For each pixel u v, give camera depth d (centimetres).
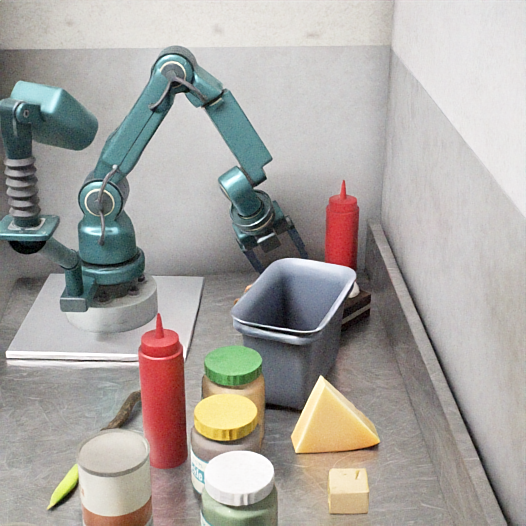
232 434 111.5
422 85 138.5
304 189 171.4
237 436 111.7
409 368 137.4
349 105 165.5
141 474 108.4
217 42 159.7
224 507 102.1
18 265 174.0
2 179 167.1
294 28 159.6
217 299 165.3
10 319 158.6
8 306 162.8
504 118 100.4
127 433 112.9
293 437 128.3
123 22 157.4
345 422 125.7
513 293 98.4
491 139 105.2
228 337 153.6
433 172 132.5
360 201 173.0
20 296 166.1
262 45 160.4
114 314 150.8
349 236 159.6
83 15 156.6
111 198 146.5
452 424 114.9
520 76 94.9
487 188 106.8
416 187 143.7
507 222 99.8
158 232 173.1
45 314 157.7
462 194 117.5
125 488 107.4
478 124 110.1
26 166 104.7
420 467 123.6
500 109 101.7
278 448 127.2
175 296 163.7
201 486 115.0
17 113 101.9
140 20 157.5
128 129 142.2
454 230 121.7
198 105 140.9
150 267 175.8
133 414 134.1
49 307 159.9
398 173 157.2
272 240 153.9
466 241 116.1
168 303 161.4
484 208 108.1
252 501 101.5
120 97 162.5
